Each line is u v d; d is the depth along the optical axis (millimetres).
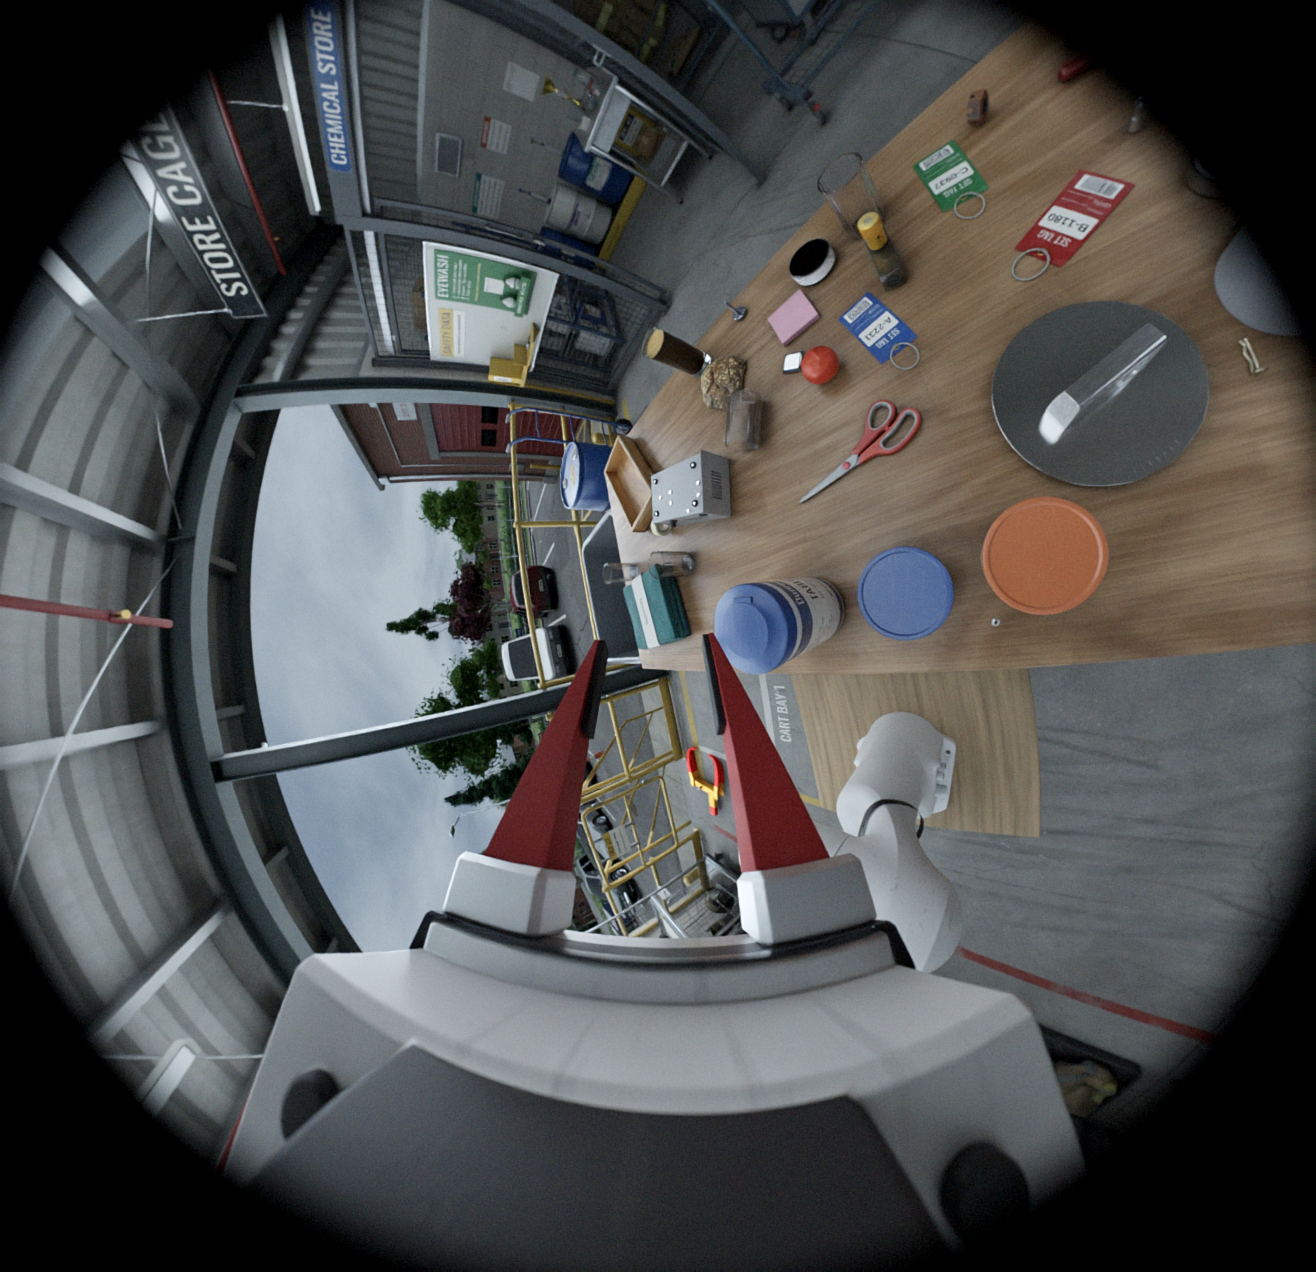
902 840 178
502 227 750
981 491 191
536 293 1208
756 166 589
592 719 65
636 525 751
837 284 231
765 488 448
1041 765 433
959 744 296
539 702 1807
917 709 359
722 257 1039
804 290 272
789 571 441
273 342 761
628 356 2114
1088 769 306
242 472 1043
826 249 201
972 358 151
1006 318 105
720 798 1986
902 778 263
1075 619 127
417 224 541
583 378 2138
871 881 153
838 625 359
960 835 631
